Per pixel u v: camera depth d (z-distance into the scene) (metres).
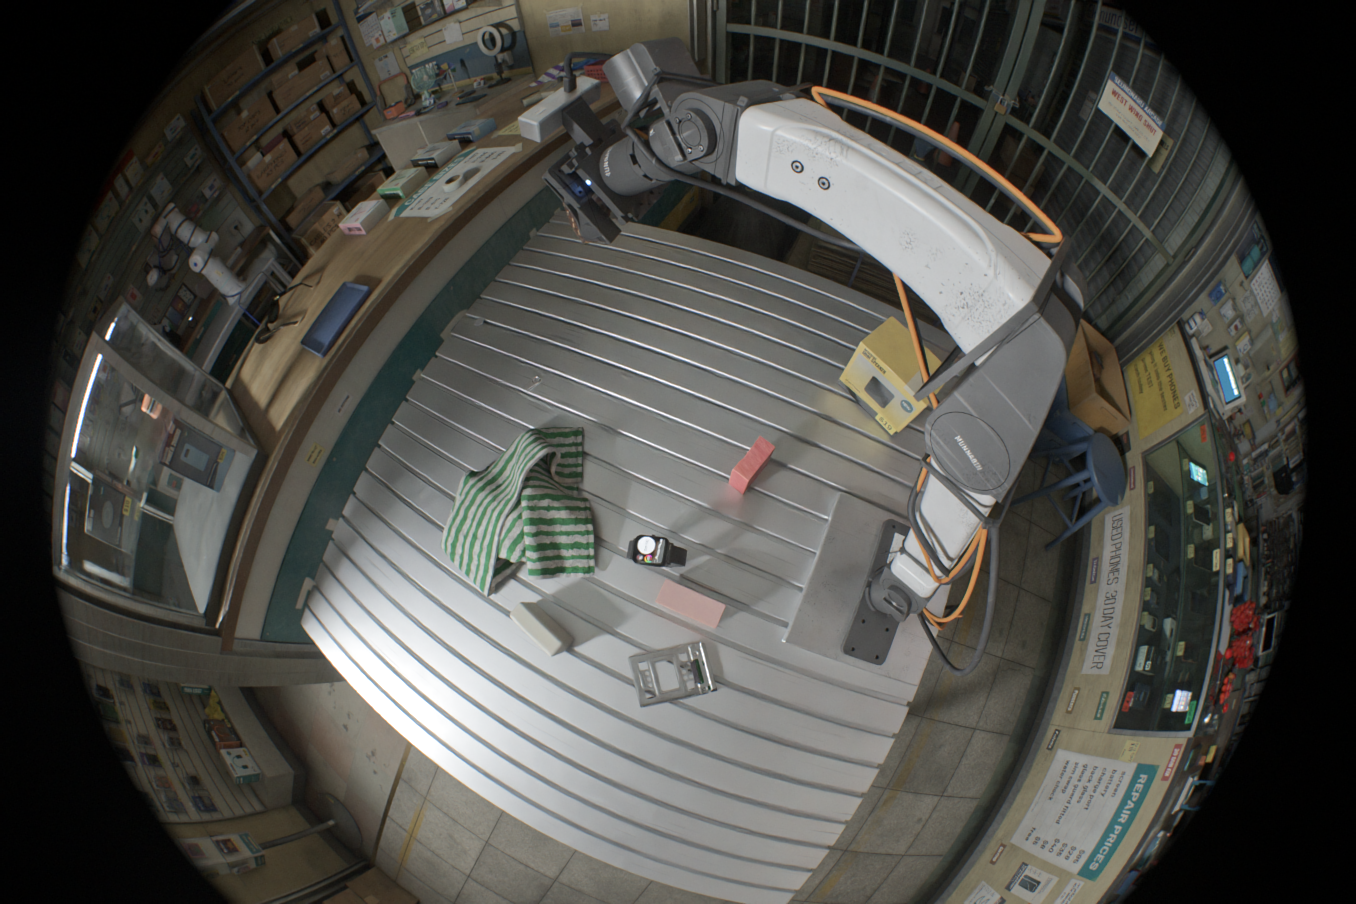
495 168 0.685
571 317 0.685
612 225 0.353
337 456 0.594
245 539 0.395
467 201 0.639
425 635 0.492
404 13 0.758
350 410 0.599
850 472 0.560
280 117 0.852
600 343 0.659
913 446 0.570
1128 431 0.926
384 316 0.594
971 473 0.184
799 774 0.407
